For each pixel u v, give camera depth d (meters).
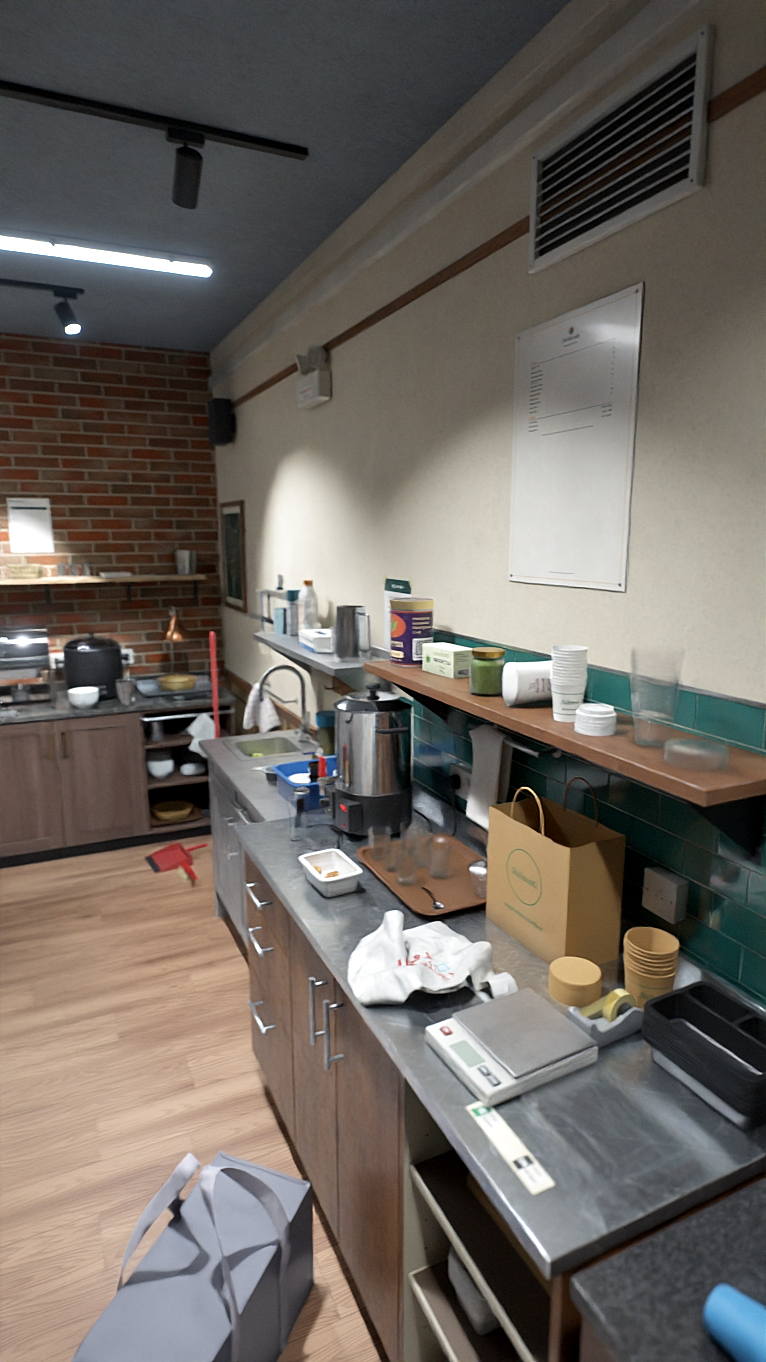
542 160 1.708
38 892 3.872
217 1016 2.874
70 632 4.603
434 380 2.241
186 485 4.740
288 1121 2.177
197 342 4.417
